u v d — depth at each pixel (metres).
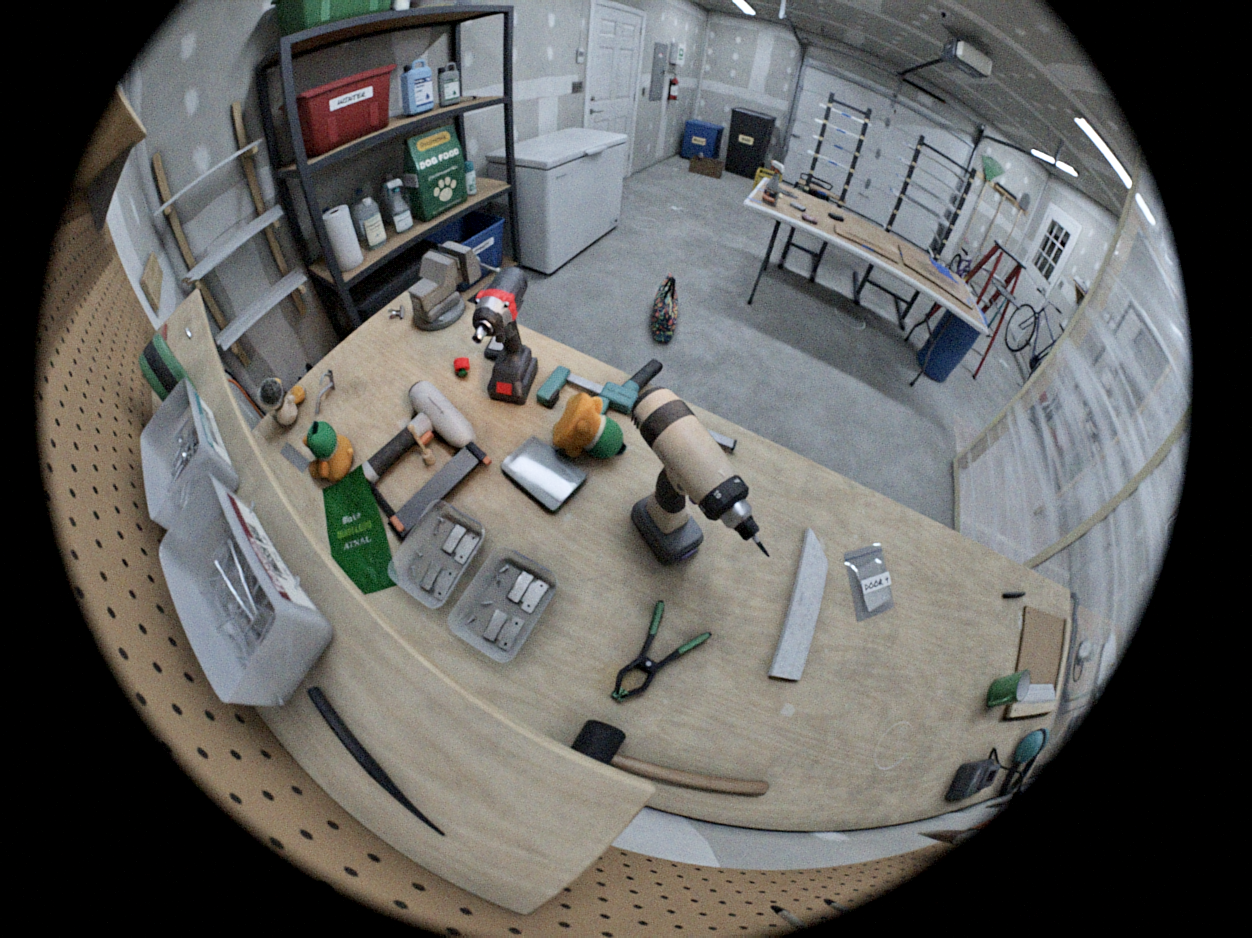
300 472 0.565
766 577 0.528
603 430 0.621
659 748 0.343
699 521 0.593
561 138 2.297
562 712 0.378
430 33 1.198
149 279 0.304
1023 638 0.307
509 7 1.107
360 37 0.890
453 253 0.829
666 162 4.650
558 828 0.075
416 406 0.647
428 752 0.095
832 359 2.221
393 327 0.848
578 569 0.530
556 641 0.453
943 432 1.871
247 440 0.187
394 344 0.809
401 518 0.530
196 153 0.531
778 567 0.539
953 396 2.108
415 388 0.653
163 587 0.069
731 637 0.463
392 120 1.276
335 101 0.829
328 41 0.748
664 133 4.318
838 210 2.192
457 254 0.824
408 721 0.104
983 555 0.500
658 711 0.386
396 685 0.116
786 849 0.139
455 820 0.068
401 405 0.699
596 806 0.086
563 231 2.395
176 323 0.269
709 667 0.432
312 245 1.376
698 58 3.970
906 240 4.209
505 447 0.661
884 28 1.523
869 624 0.453
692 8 3.053
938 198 1.917
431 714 0.110
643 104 3.500
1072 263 1.630
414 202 1.551
